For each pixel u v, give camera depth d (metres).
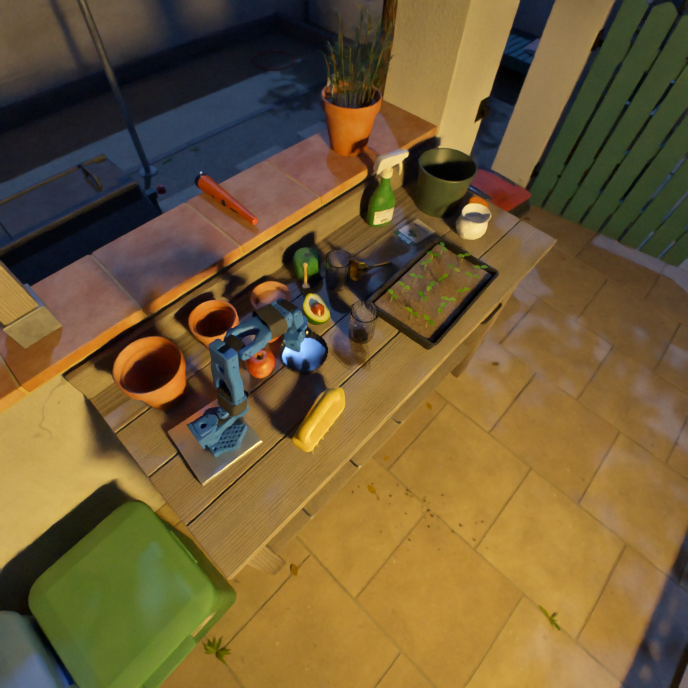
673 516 1.602
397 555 1.503
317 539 1.524
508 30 1.211
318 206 1.086
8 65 2.755
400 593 1.435
